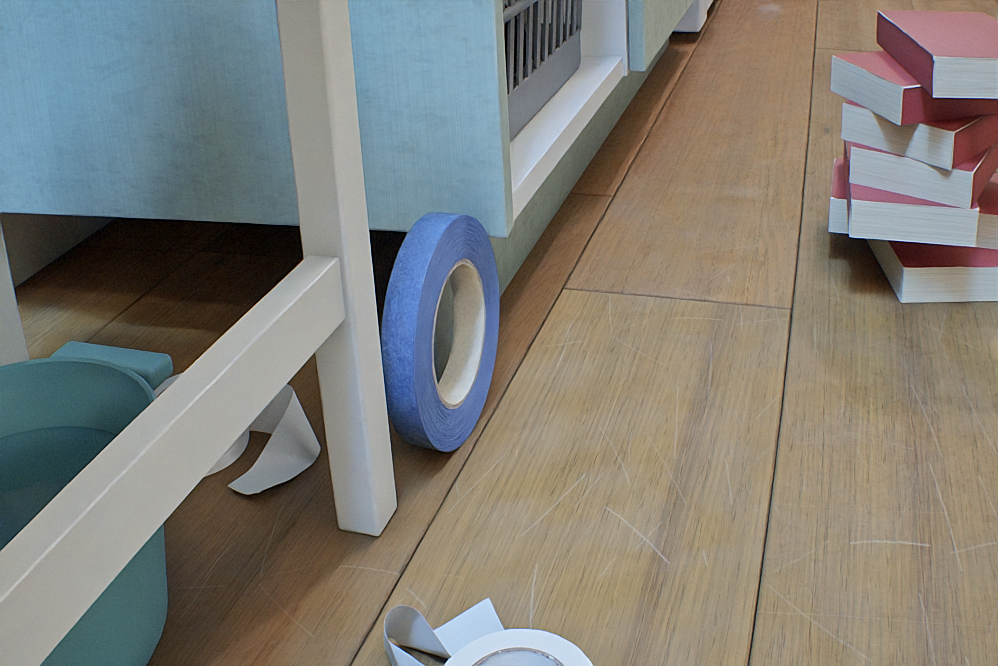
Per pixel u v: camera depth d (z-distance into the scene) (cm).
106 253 104.3
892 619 49.3
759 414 67.3
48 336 87.6
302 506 62.8
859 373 70.6
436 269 61.3
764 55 155.6
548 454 65.6
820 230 93.5
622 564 55.6
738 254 90.1
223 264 98.3
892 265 82.1
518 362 76.4
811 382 70.2
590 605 53.0
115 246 105.9
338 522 60.1
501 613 53.1
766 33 169.7
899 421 64.8
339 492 59.1
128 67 74.1
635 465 63.6
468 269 66.6
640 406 69.6
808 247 90.3
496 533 59.0
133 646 49.0
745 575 53.7
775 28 173.1
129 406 56.1
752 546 55.7
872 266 85.8
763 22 178.0
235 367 44.2
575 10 95.1
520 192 71.7
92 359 57.6
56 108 78.2
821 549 54.8
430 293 60.9
